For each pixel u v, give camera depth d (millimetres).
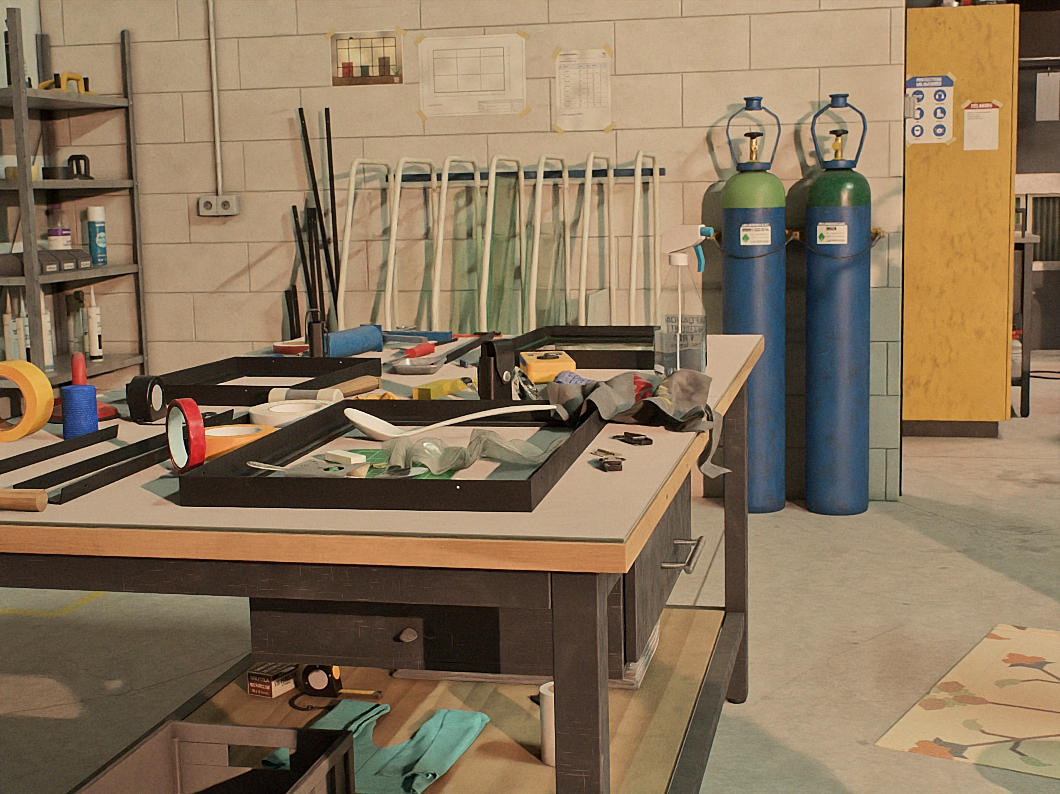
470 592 1547
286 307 5982
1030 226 10226
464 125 5722
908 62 6729
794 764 3087
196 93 5936
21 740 3323
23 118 5212
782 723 3322
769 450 5396
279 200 5925
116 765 2124
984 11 6630
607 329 3319
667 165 5579
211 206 5949
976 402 6875
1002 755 3102
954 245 6798
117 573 1632
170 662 3853
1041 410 7663
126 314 6136
